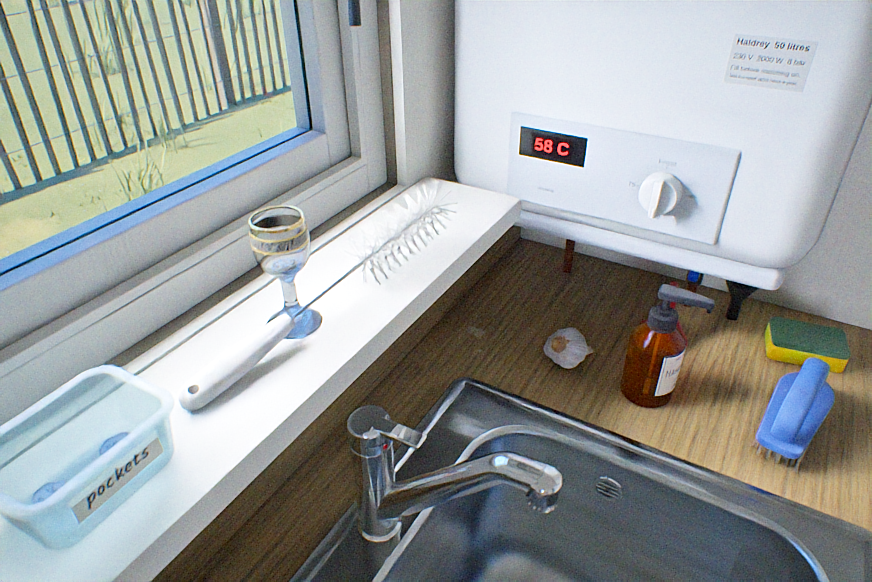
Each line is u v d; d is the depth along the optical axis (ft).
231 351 1.592
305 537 2.108
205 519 1.338
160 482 1.341
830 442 2.427
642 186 2.220
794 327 2.865
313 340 1.740
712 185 2.156
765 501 2.199
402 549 2.073
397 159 2.536
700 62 1.995
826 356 2.735
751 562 2.236
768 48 1.879
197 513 1.310
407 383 2.735
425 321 2.959
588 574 2.739
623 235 2.503
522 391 2.684
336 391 1.660
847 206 2.806
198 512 1.312
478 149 2.583
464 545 2.624
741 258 2.265
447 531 2.392
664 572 2.494
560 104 2.305
